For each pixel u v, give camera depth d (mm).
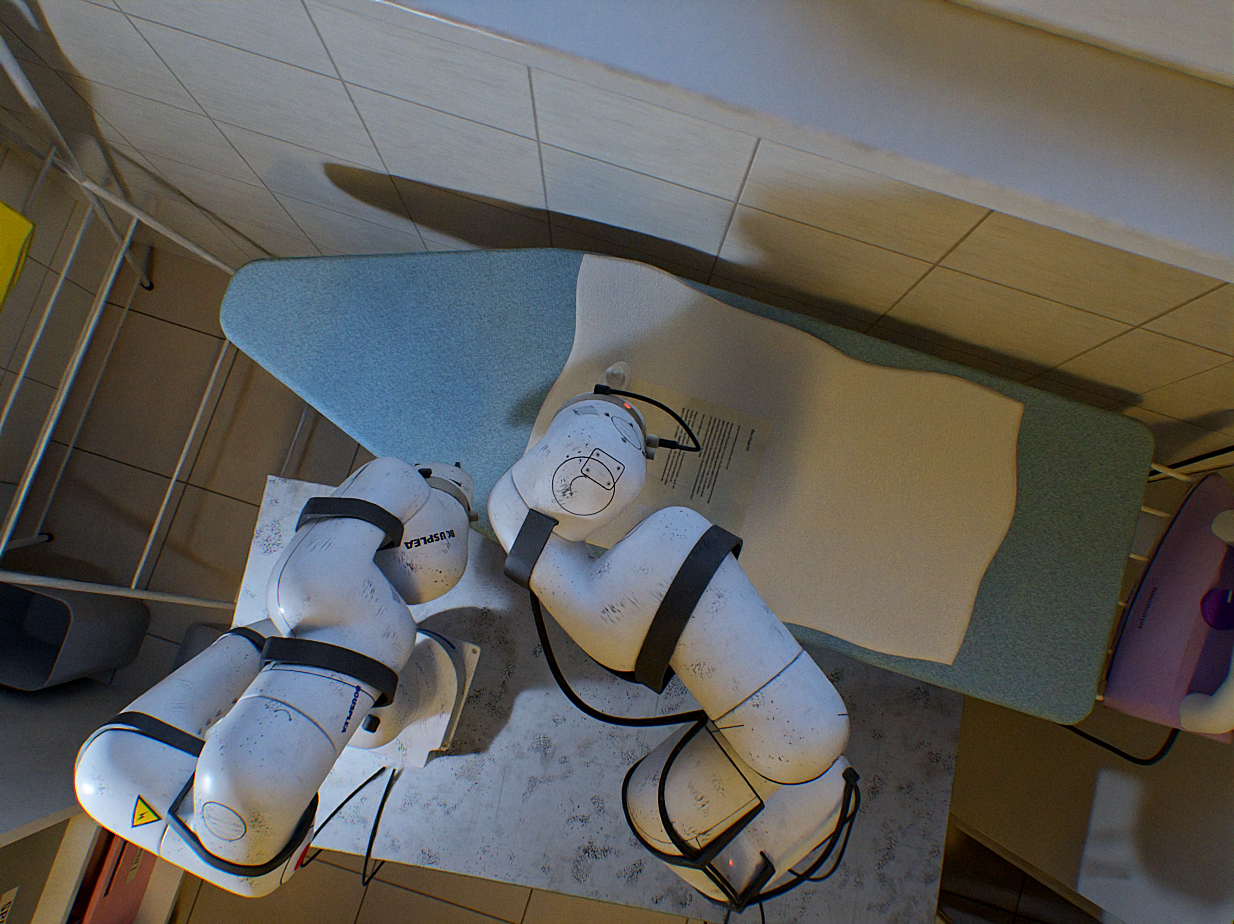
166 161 1303
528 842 1078
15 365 1667
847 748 1101
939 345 1073
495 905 1739
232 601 1801
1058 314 898
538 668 1105
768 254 973
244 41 870
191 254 1840
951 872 1766
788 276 1013
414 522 728
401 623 688
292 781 584
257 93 977
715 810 655
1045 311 901
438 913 1735
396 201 1169
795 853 819
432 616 1110
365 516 681
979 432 979
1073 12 551
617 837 1081
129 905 1575
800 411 977
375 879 1740
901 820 1091
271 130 1067
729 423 974
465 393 973
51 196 1624
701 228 961
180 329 1870
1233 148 598
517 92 804
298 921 1727
